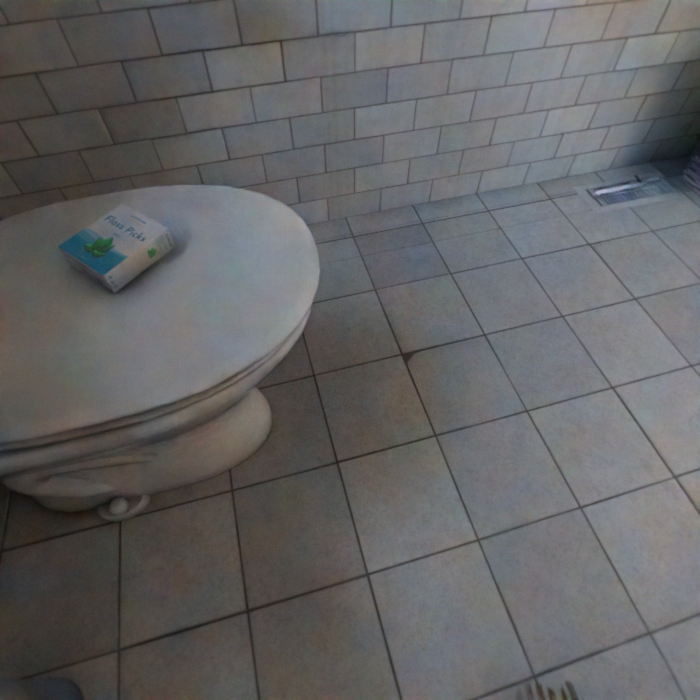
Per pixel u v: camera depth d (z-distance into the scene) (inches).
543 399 36.62
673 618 27.69
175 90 34.91
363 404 36.47
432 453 34.04
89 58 31.69
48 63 31.26
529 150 49.14
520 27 38.13
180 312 19.59
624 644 26.96
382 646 27.01
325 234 48.27
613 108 47.57
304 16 33.26
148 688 25.88
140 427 18.84
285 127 39.73
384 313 41.99
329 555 29.97
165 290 20.31
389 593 28.68
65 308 19.74
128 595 28.65
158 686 25.93
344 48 35.78
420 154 45.77
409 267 45.36
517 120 45.59
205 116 37.09
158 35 31.74
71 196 39.39
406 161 45.99
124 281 20.28
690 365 38.47
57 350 18.48
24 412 17.00
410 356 39.21
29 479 24.11
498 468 33.34
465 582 28.99
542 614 27.91
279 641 27.20
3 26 29.00
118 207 21.83
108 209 23.78
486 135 46.04
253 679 26.11
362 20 34.50
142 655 26.81
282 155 41.76
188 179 41.15
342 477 33.07
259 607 28.29
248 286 20.48
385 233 48.31
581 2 37.77
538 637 27.21
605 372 38.09
